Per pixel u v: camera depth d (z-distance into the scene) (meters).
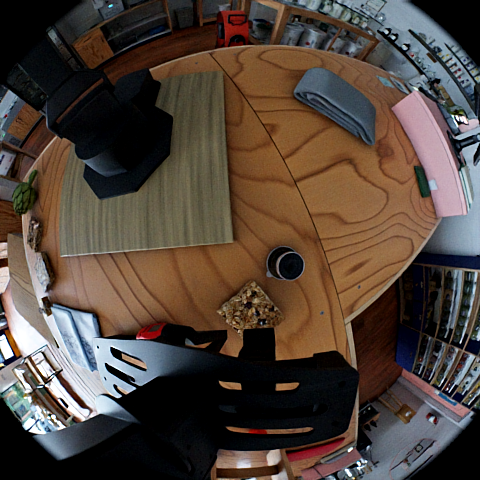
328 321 0.286
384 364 1.485
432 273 0.926
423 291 1.012
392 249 0.306
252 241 0.270
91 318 0.222
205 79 0.245
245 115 0.270
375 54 1.114
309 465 0.314
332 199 0.286
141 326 0.249
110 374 0.057
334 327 0.288
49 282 0.199
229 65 0.266
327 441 0.308
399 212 0.311
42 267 0.195
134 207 0.235
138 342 0.059
